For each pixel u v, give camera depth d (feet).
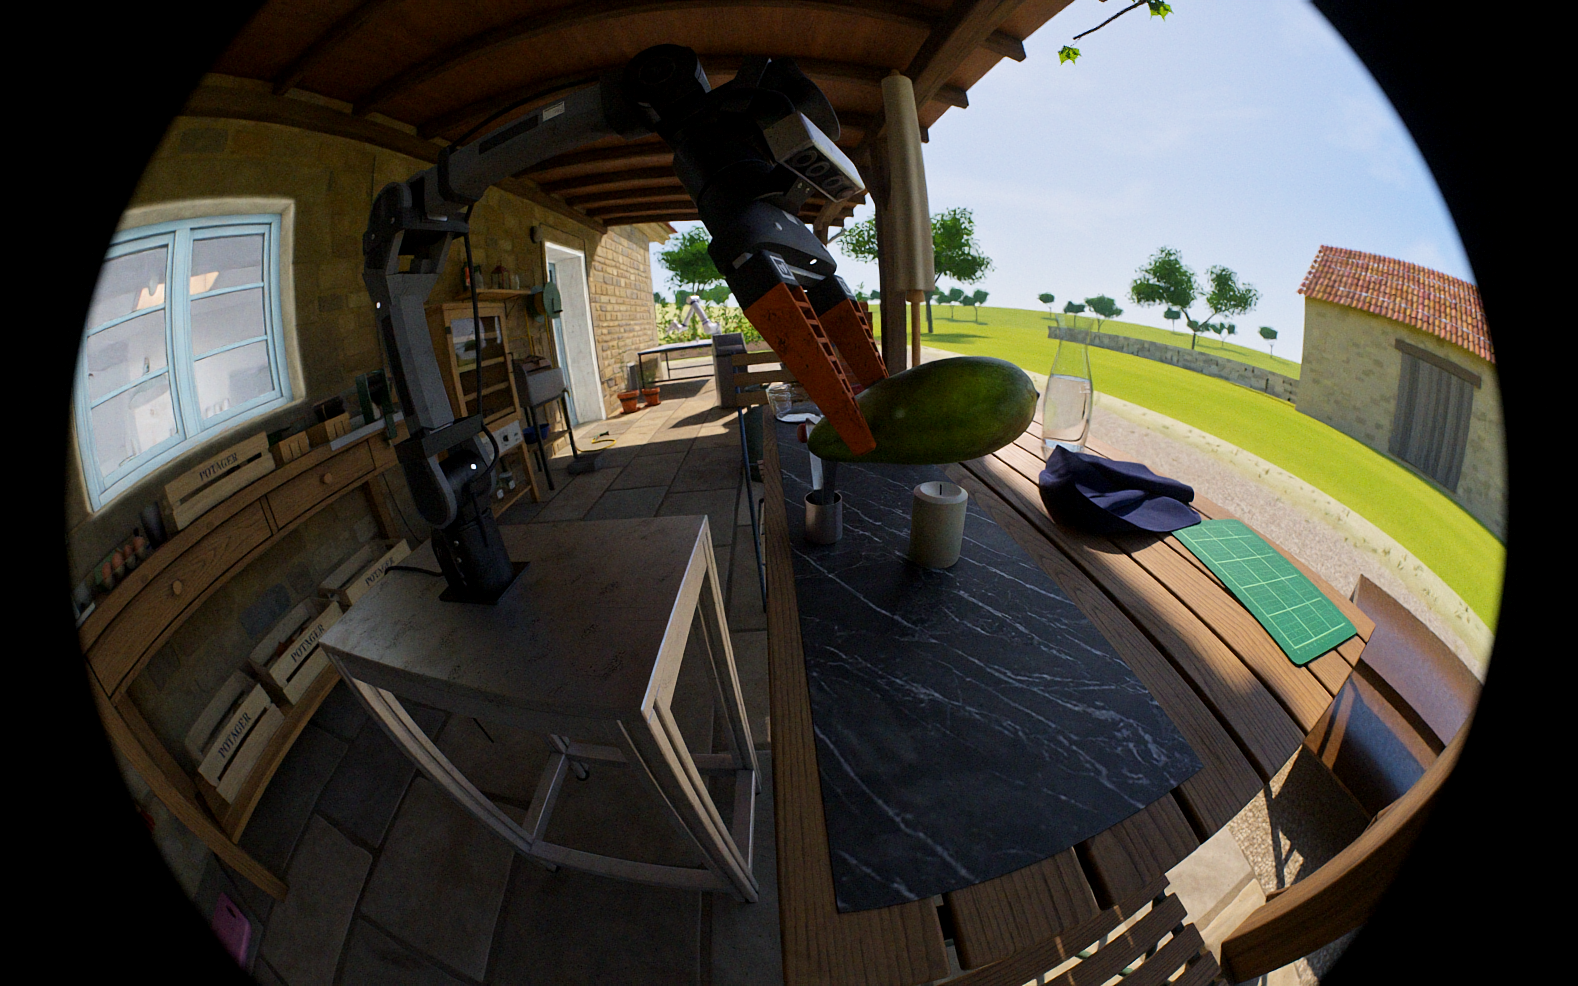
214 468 1.040
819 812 0.563
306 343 2.910
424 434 0.977
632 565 1.388
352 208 3.031
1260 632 0.623
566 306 13.622
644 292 21.538
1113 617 0.871
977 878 0.404
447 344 4.954
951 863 0.439
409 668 0.849
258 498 1.601
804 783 0.619
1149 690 0.633
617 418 15.555
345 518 3.948
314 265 2.667
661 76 0.568
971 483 1.749
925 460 0.703
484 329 6.511
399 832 1.634
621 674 0.921
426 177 0.634
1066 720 0.637
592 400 15.264
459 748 2.649
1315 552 3.383
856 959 0.318
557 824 2.192
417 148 3.800
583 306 13.703
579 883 1.776
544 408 10.830
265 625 2.121
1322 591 0.605
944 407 0.602
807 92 0.607
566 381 14.532
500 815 1.540
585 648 1.004
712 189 0.687
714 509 7.214
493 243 7.518
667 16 2.930
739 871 1.456
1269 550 0.904
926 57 3.193
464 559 1.127
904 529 1.421
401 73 1.932
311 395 3.182
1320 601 0.570
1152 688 0.634
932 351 34.674
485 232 7.109
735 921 1.654
